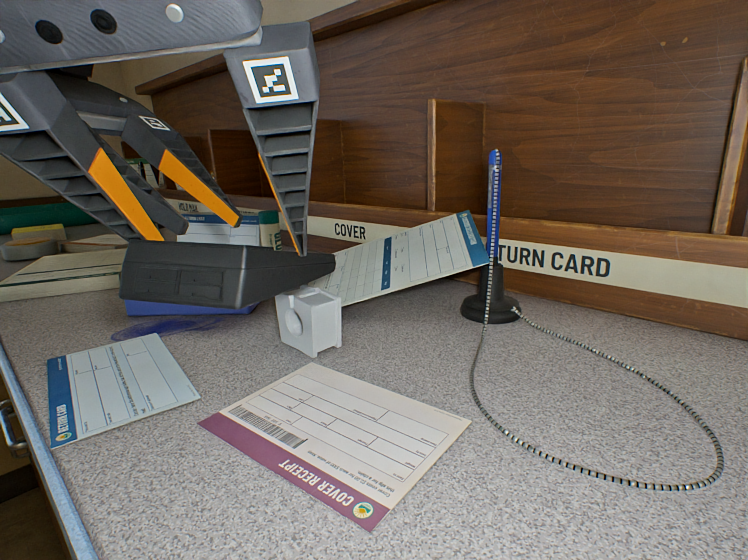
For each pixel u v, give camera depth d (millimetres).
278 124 201
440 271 418
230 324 436
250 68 174
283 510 205
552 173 556
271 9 891
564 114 530
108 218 246
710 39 422
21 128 189
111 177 230
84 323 453
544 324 408
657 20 447
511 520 195
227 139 964
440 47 628
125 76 1530
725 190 351
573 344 365
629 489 210
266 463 235
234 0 154
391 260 478
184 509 208
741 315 356
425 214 562
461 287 526
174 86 1243
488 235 414
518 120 572
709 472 219
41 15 153
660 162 473
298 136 214
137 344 392
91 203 235
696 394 286
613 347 357
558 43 517
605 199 520
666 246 382
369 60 725
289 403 291
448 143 558
